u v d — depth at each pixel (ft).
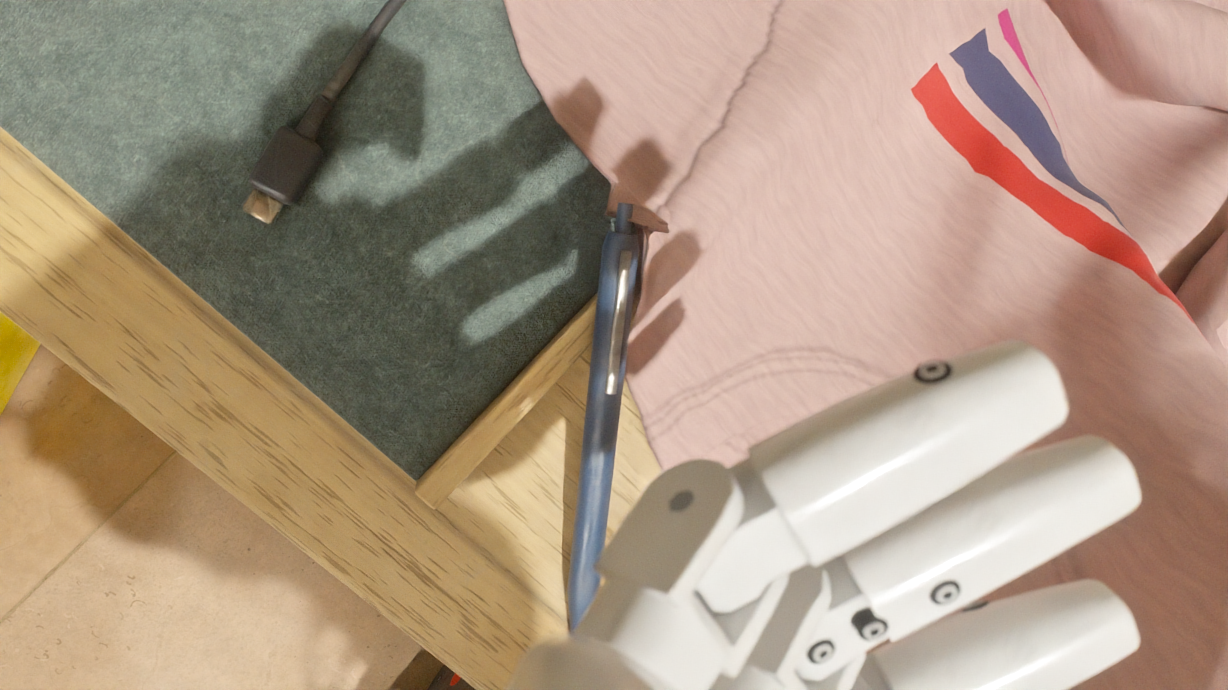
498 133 0.656
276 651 3.103
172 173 0.593
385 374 0.641
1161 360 0.587
